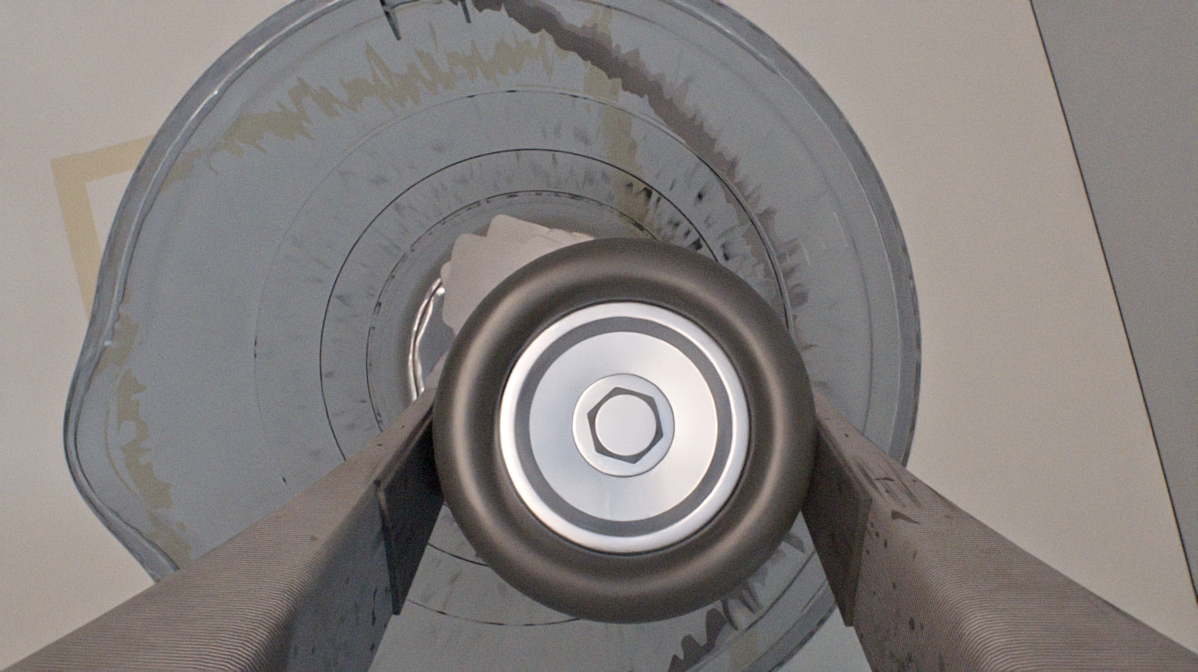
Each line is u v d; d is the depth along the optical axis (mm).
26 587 508
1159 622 515
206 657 59
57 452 512
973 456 519
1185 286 463
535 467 110
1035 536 517
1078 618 63
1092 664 57
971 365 522
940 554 73
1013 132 529
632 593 101
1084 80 503
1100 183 513
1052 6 514
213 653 60
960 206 527
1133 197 487
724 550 102
